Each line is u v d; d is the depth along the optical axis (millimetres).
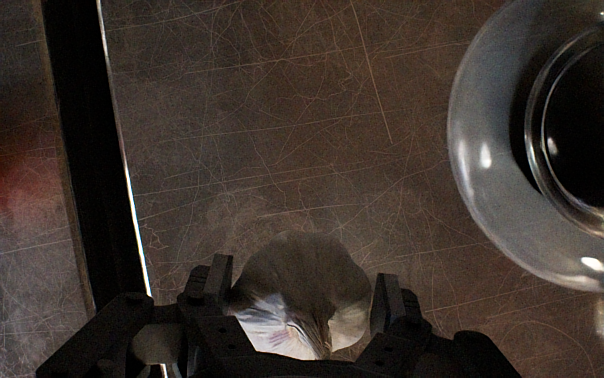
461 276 412
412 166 411
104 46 433
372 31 409
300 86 417
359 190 417
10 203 437
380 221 416
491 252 409
